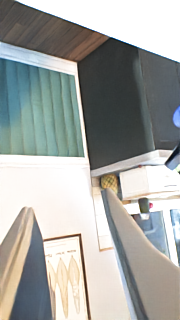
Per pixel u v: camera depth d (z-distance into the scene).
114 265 2.245
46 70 2.245
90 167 2.292
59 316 1.886
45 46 2.166
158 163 2.019
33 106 2.103
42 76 2.210
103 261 2.191
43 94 2.179
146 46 0.682
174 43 0.684
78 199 2.177
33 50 2.197
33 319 0.066
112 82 2.125
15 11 1.778
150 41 0.664
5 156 1.888
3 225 1.798
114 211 0.071
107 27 0.596
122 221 0.067
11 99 2.008
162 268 0.051
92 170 2.270
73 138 2.260
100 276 2.146
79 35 2.087
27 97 2.089
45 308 0.076
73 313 1.950
